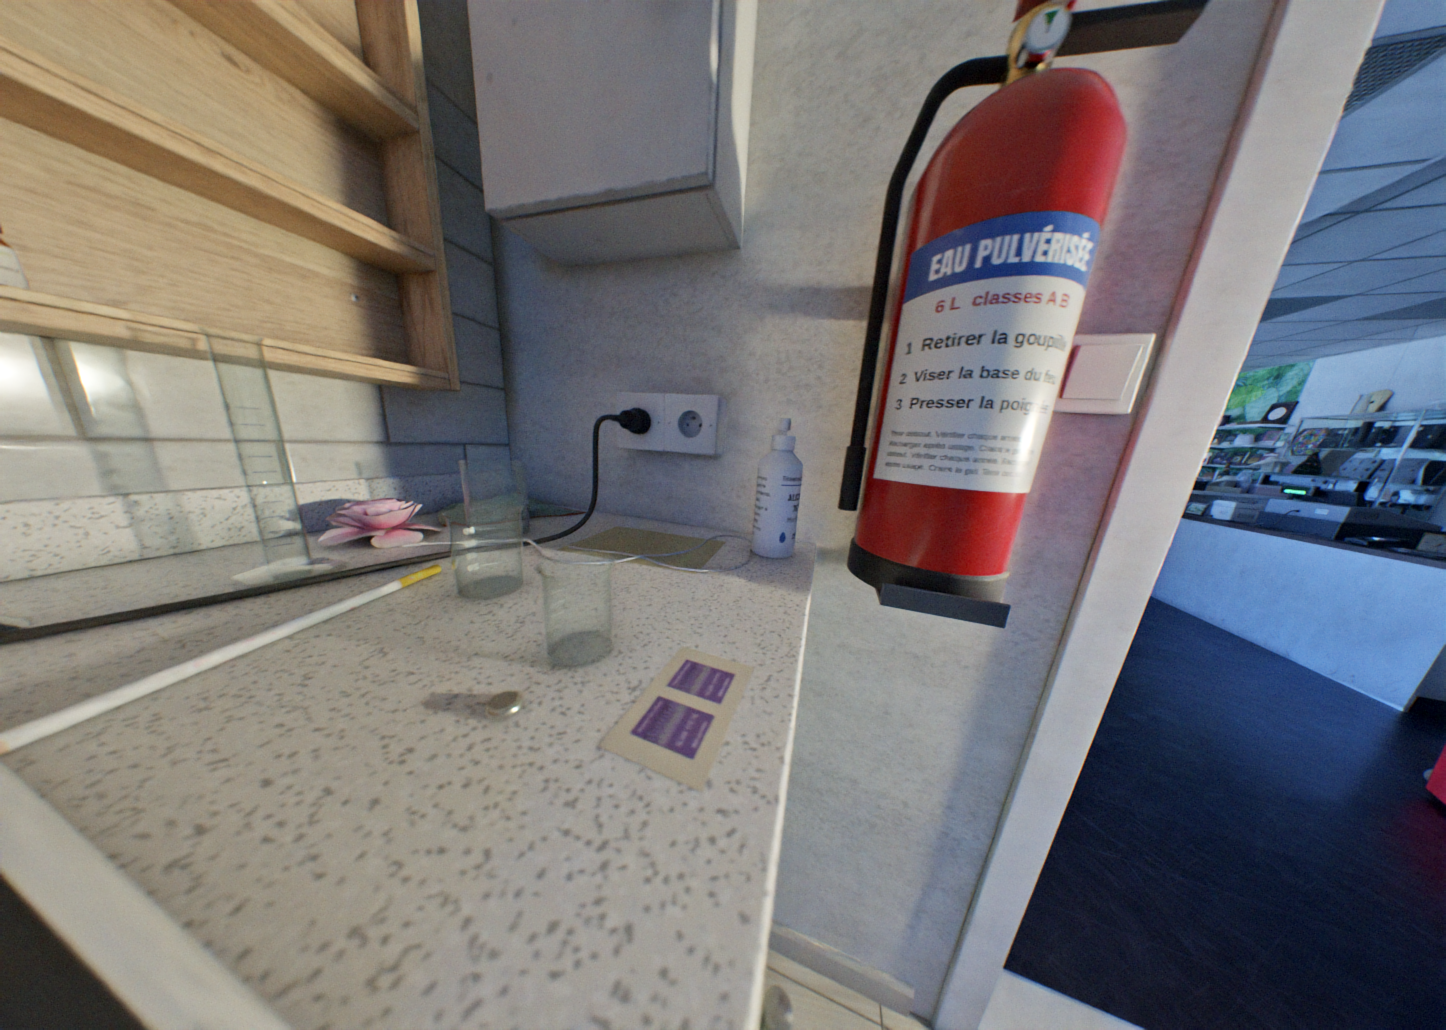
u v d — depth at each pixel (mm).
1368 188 1489
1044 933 736
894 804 544
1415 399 3228
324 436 400
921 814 533
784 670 208
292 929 90
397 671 185
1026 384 255
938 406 275
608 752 147
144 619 214
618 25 321
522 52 353
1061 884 823
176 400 307
